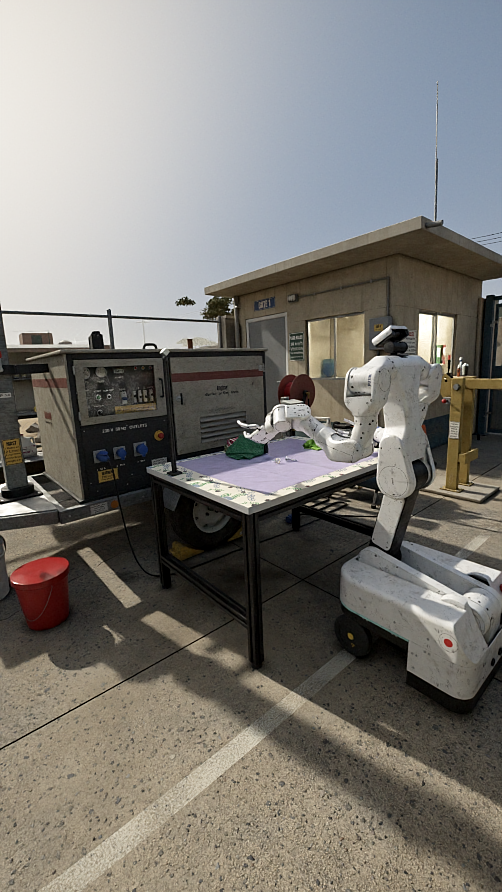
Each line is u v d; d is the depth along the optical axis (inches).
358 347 305.02
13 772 47.06
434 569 63.21
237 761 47.77
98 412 95.01
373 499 131.19
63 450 99.31
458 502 132.14
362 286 185.49
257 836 39.56
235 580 90.06
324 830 39.80
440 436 220.40
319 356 318.47
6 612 80.79
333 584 86.51
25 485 99.23
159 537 84.84
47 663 65.80
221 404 115.42
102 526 125.50
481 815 40.16
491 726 50.43
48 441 111.70
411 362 59.37
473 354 238.85
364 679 59.69
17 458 97.26
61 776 46.50
